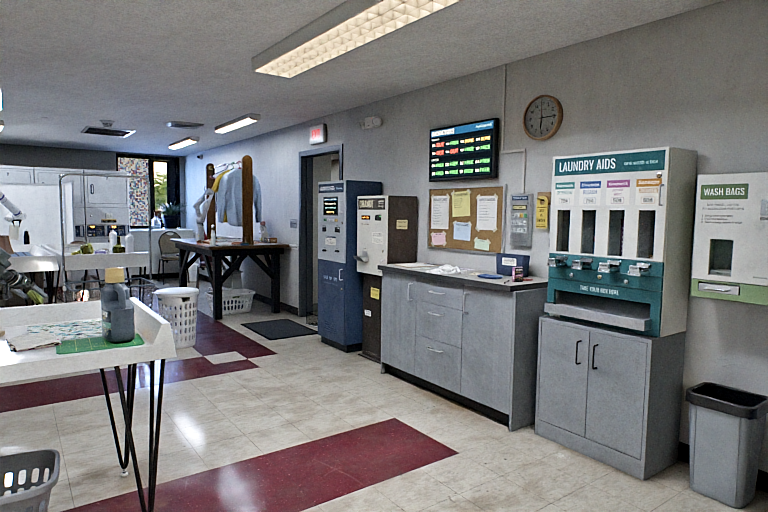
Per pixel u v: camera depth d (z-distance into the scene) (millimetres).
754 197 2324
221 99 5106
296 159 6540
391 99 4886
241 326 6010
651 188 2616
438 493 2494
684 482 2627
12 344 1965
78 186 8617
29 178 8212
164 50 3550
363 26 2811
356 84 4431
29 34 3257
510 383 3196
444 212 4322
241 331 5763
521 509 2368
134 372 2531
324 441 3040
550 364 3070
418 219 4631
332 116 5779
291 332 5716
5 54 3691
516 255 3565
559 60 3396
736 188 2380
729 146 2616
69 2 2741
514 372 3184
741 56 2559
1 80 4453
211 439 3047
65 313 2447
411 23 2722
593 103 3211
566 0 2632
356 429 3213
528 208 3596
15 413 3393
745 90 2550
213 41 3346
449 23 2974
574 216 2980
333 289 5018
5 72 4186
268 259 7021
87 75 4247
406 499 2438
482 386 3390
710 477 2472
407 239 4554
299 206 6496
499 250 3853
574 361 2937
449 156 4186
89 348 1968
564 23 2950
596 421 2839
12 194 7875
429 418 3400
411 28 3063
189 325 5058
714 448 2446
